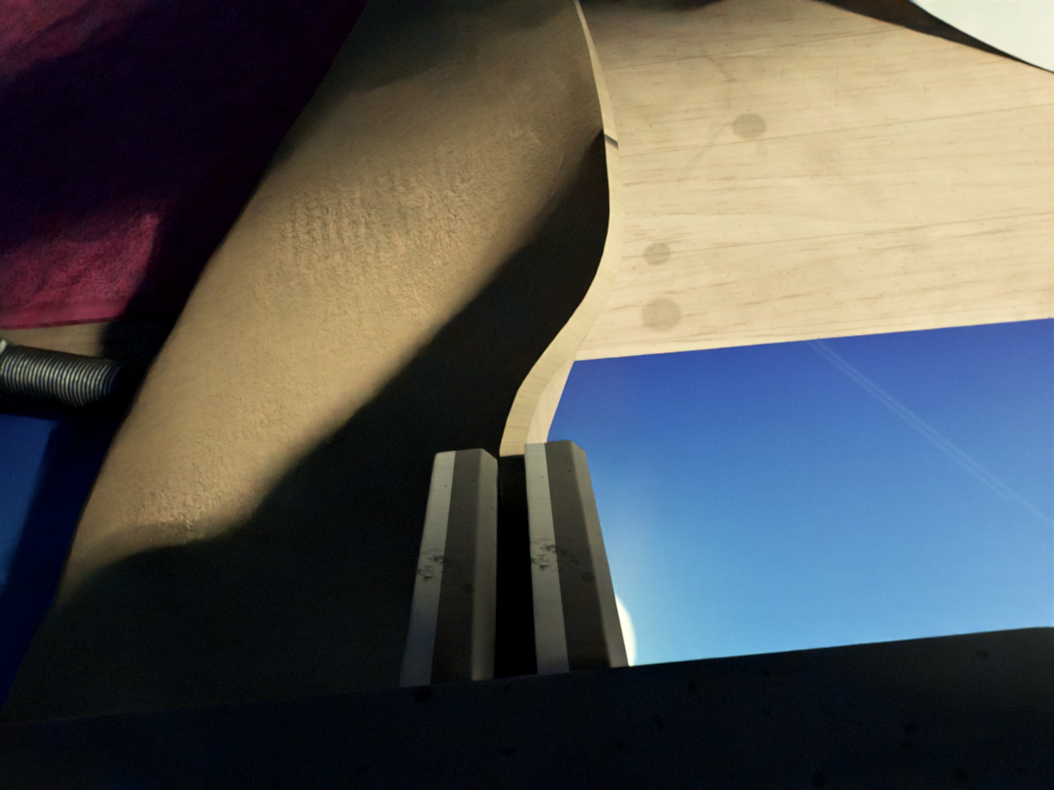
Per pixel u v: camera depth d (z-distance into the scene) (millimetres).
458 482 119
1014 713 60
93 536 223
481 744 61
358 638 202
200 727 65
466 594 94
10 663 254
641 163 296
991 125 279
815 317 260
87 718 67
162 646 212
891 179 276
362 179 222
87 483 277
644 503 243
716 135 296
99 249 317
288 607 208
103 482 228
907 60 296
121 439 230
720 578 230
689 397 255
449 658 85
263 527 212
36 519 274
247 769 61
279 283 223
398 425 207
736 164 289
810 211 276
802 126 292
